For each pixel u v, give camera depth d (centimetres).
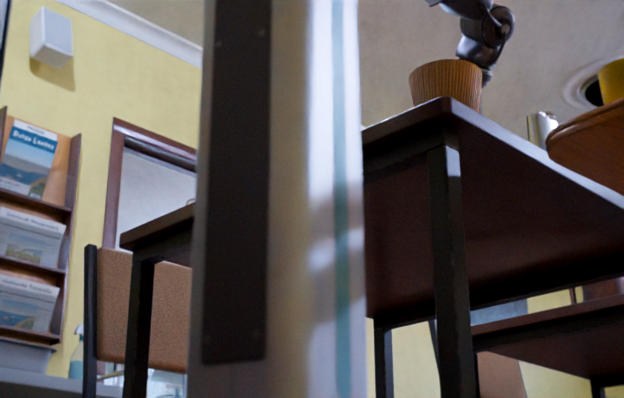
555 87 501.0
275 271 49.6
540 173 125.3
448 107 109.1
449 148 110.2
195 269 52.2
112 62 426.6
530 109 524.9
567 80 491.7
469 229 145.9
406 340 532.1
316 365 48.8
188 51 461.2
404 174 125.6
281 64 54.4
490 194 132.3
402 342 528.9
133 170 605.3
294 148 52.5
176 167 450.6
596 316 192.9
